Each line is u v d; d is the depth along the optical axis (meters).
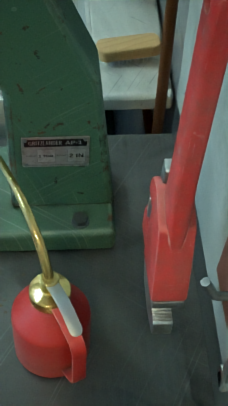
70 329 0.701
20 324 0.756
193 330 0.846
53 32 0.706
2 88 0.756
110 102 1.134
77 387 0.799
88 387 0.800
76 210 0.899
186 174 0.547
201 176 0.786
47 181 0.865
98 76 0.762
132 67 1.168
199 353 0.828
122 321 0.850
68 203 0.899
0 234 0.876
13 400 0.788
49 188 0.874
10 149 0.824
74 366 0.736
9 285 0.874
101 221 0.891
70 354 0.772
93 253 0.905
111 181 0.883
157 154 1.005
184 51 0.861
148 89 1.139
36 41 0.713
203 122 0.508
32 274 0.884
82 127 0.803
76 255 0.903
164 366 0.817
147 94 1.134
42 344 0.749
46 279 0.724
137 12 1.252
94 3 1.263
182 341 0.837
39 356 0.767
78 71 0.744
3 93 0.762
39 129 0.801
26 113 0.782
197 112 0.501
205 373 0.813
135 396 0.795
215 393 0.786
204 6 0.460
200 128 0.512
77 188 0.877
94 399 0.791
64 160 0.837
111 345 0.831
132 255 0.905
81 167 0.851
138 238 0.921
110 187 0.884
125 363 0.818
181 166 0.542
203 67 0.473
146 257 0.648
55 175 0.858
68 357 0.774
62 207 0.902
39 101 0.771
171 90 1.143
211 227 0.743
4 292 0.868
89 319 0.770
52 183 0.868
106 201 0.899
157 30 1.225
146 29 1.226
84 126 0.802
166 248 0.599
